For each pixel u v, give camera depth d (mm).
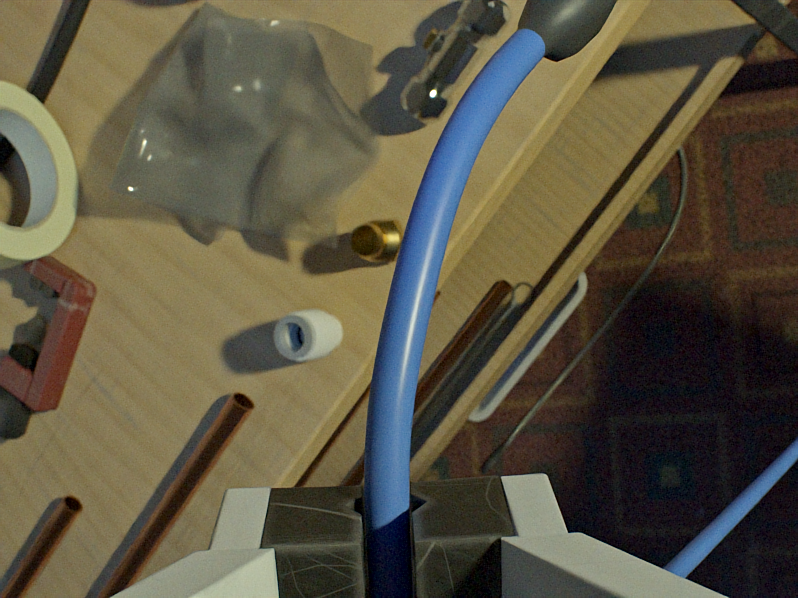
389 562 117
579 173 1184
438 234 117
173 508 703
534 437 1487
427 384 1264
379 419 114
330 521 113
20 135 725
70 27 729
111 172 730
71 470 762
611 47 586
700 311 1375
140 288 723
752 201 1337
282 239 670
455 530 110
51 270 732
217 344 696
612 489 1440
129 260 726
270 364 678
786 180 1317
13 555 796
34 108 722
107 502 748
